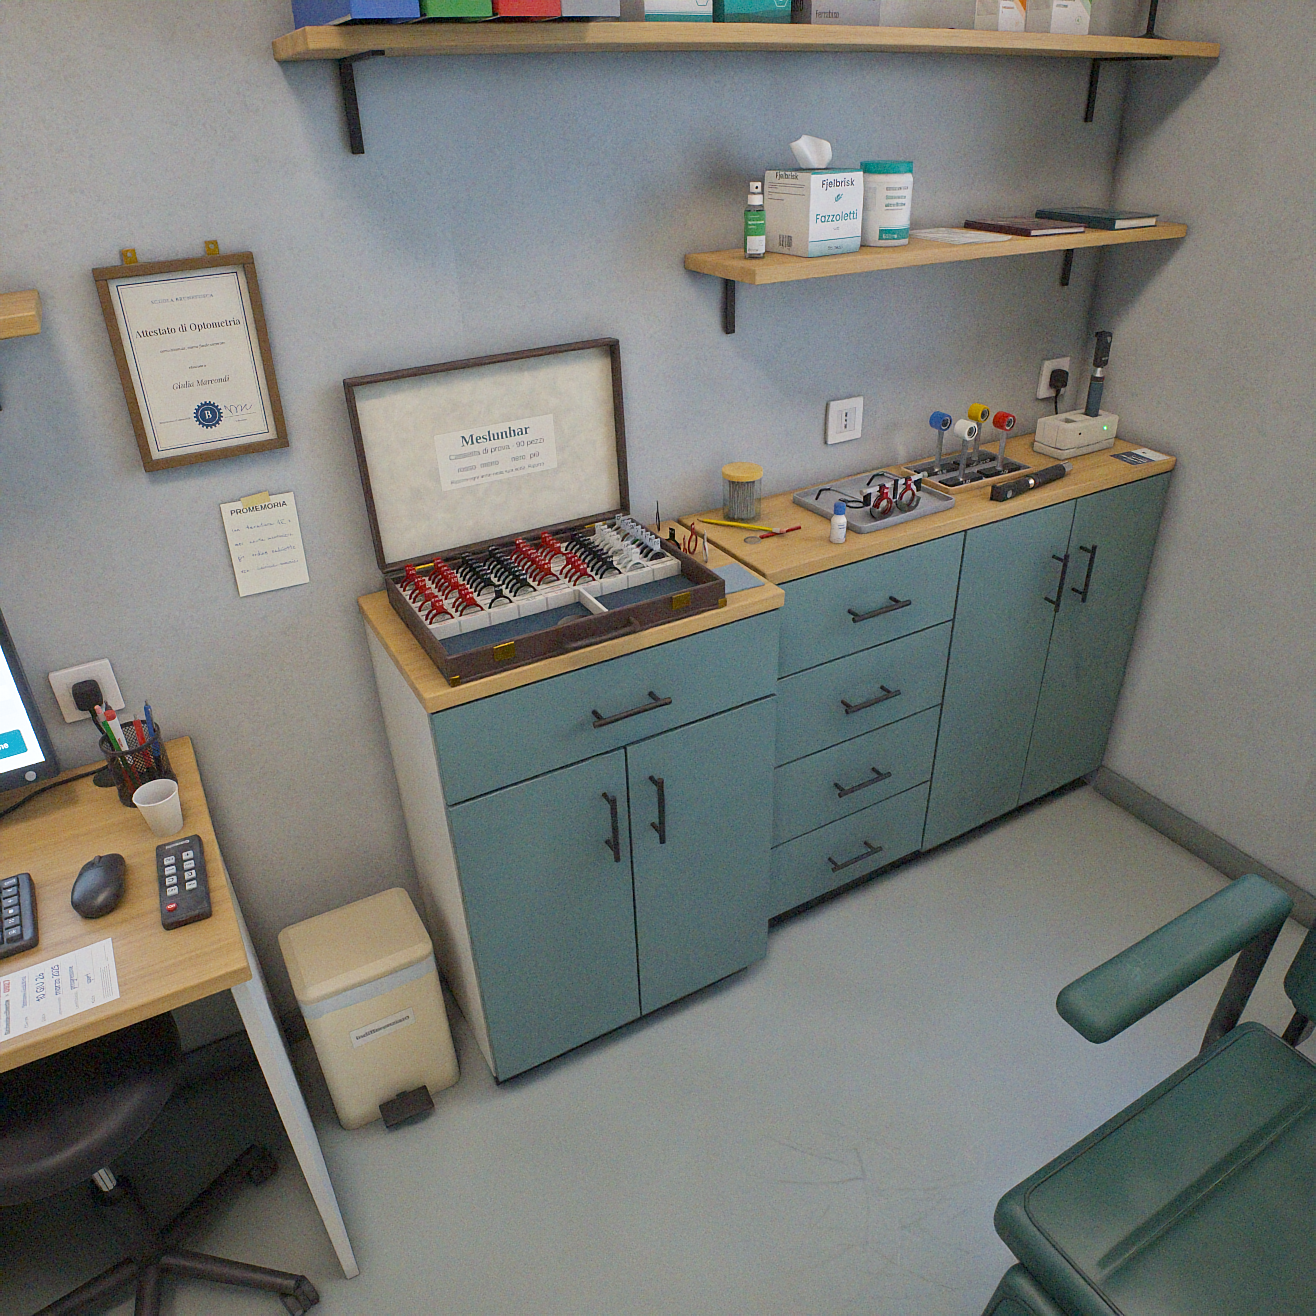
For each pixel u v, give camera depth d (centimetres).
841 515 166.7
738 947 188.6
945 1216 155.6
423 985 165.6
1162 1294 93.8
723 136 153.6
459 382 147.8
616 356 156.7
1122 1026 99.5
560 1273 149.8
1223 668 208.8
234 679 152.4
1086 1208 102.4
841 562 166.9
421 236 137.8
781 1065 182.2
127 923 116.5
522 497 160.8
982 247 162.8
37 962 111.1
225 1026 180.1
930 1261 149.3
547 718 141.5
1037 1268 101.0
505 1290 147.6
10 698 122.7
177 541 139.2
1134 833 235.0
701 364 170.0
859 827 203.5
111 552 135.2
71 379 123.6
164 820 129.0
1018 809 244.4
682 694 152.6
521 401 154.0
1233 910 110.6
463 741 135.9
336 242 132.6
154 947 113.0
